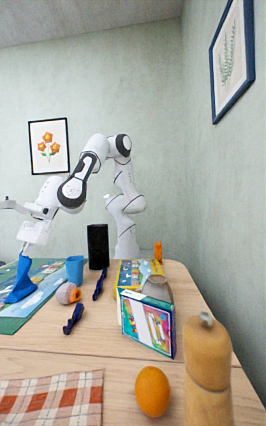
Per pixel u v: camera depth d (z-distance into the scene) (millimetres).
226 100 541
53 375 280
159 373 233
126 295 350
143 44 1197
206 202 786
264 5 369
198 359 154
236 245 527
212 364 148
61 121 1281
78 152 1289
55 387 261
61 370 290
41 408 235
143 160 1228
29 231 578
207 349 150
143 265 637
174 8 1111
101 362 302
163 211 1224
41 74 1303
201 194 856
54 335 366
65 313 439
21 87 1328
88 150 698
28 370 293
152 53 1192
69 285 484
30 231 572
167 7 1104
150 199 1233
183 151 1190
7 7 1068
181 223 1211
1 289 576
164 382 225
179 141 1191
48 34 1247
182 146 1190
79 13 1118
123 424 216
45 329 385
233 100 491
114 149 805
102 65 1240
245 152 460
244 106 457
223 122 584
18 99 1335
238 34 453
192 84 944
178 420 218
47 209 577
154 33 1185
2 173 1378
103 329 378
